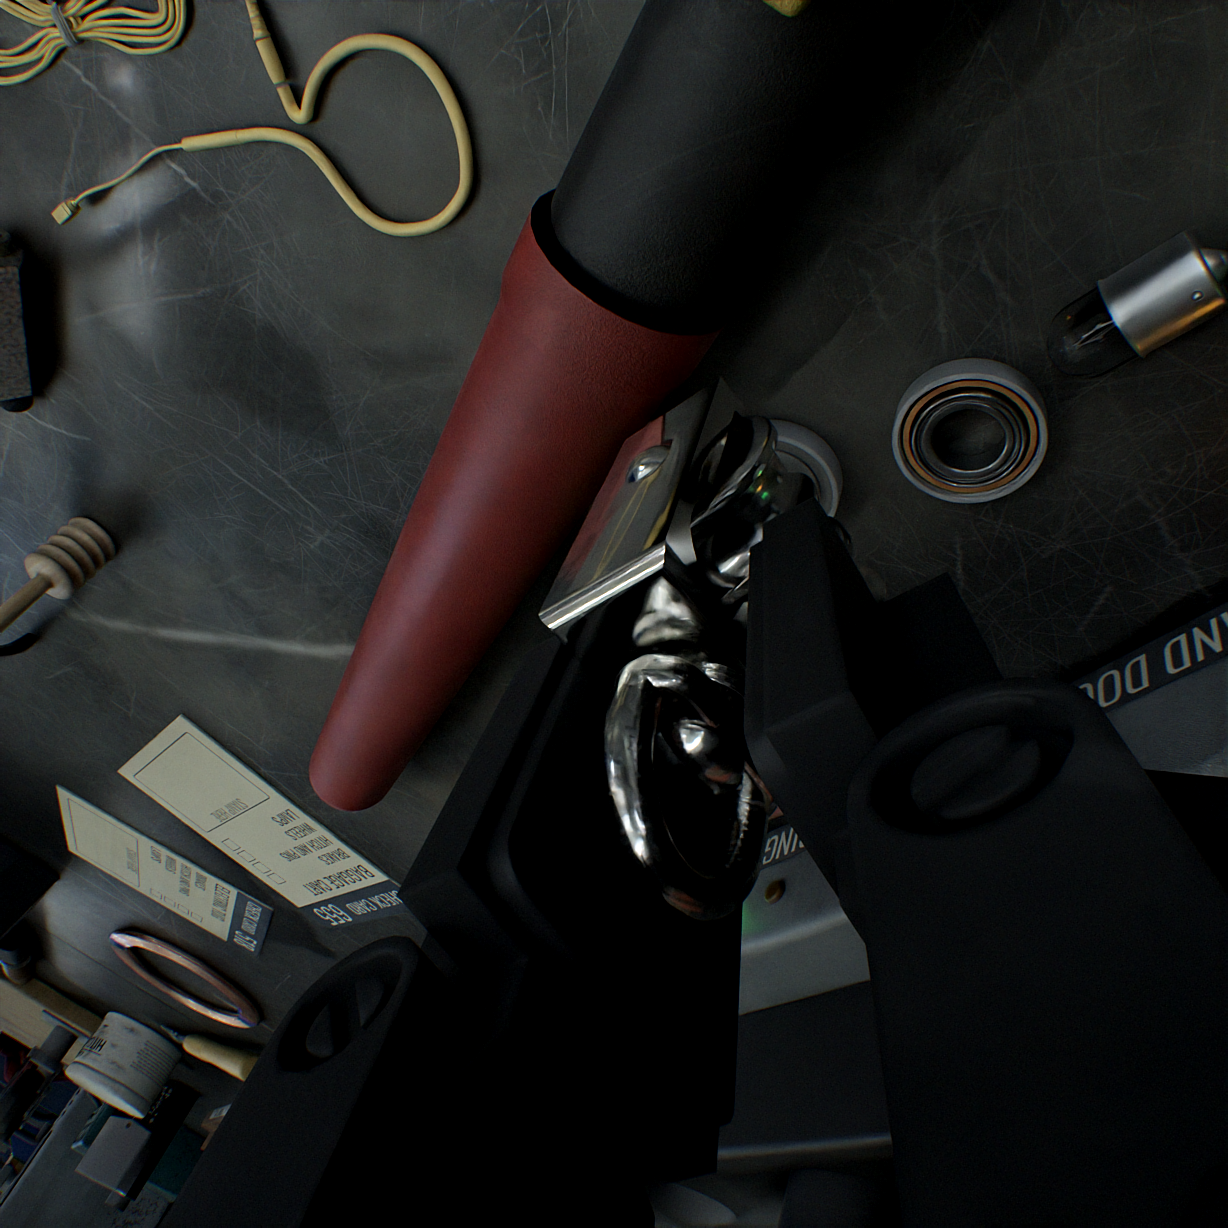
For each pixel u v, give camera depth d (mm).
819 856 52
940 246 165
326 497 269
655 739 74
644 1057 62
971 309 171
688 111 128
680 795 75
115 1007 926
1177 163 142
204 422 265
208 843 493
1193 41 130
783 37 117
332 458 257
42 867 654
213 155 202
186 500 293
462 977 60
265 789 416
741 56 120
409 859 417
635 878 64
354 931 506
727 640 76
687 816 86
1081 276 160
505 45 166
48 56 195
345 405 242
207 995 736
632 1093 60
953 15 139
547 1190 53
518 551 209
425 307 213
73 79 199
